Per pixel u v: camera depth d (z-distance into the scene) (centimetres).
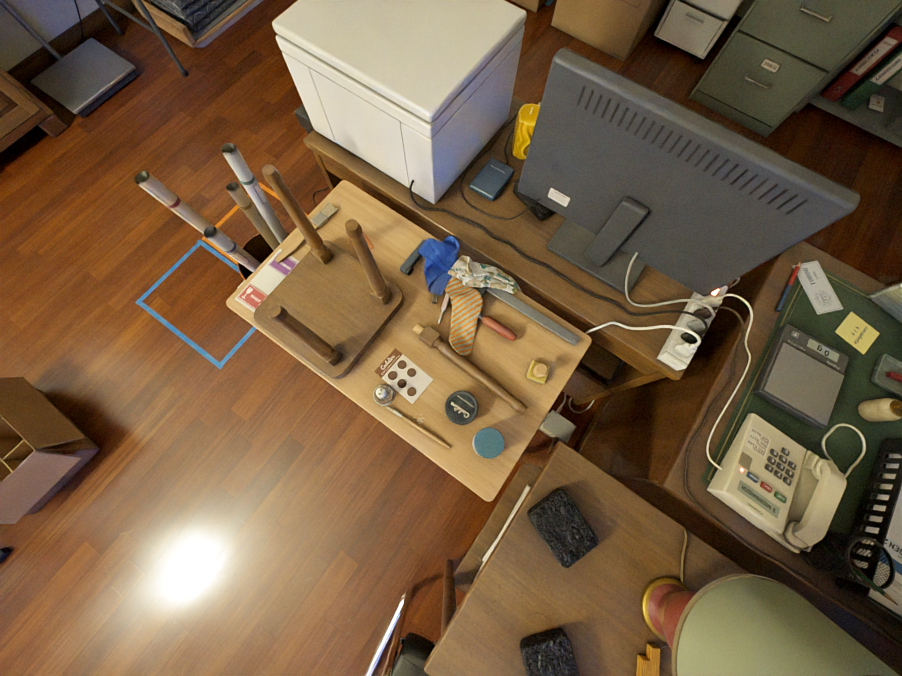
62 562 136.9
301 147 191.9
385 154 93.1
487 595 77.7
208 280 169.8
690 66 213.4
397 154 89.8
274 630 132.2
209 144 191.2
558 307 96.6
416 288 92.7
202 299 167.1
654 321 91.5
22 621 131.5
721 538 92.1
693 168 61.3
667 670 74.6
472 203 100.1
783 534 71.8
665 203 69.8
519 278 94.8
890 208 188.5
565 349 89.0
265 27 215.4
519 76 208.6
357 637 132.1
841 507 76.4
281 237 108.0
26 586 134.5
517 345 89.1
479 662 74.3
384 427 152.9
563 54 59.9
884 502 72.6
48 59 200.6
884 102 195.4
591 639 75.8
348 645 131.4
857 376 84.4
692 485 77.1
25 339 160.3
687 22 199.6
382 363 87.0
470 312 88.5
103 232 175.7
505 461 81.5
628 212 74.1
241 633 131.8
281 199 68.4
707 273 77.6
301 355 84.3
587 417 155.7
